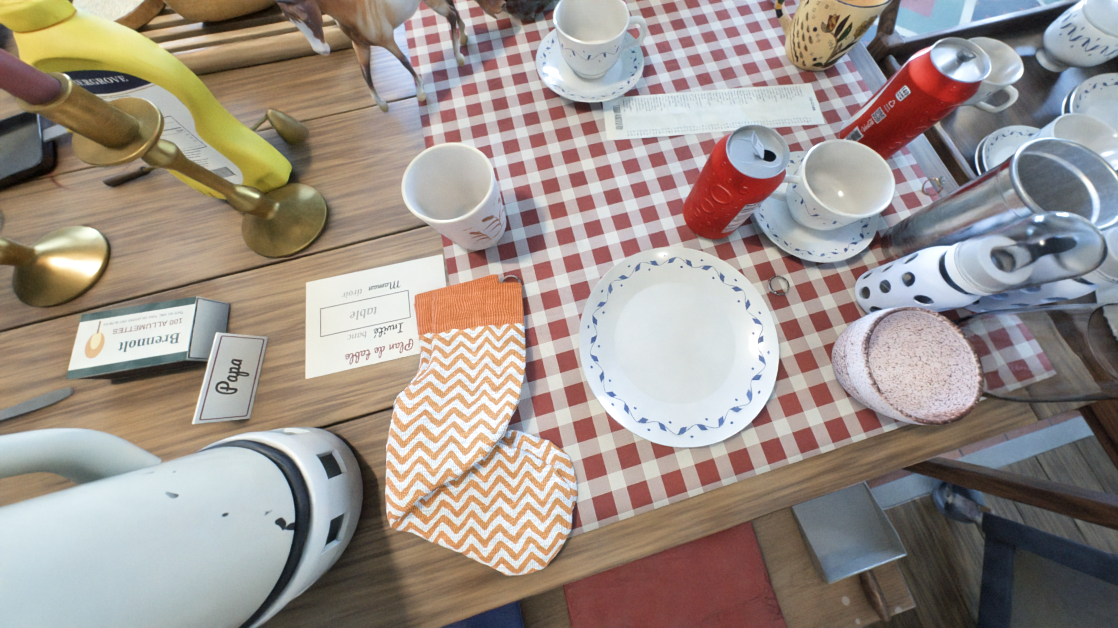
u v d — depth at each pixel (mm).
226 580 187
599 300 324
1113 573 607
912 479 968
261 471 226
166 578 163
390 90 415
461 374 302
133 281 346
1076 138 418
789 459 300
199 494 191
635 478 296
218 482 203
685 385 310
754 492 294
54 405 312
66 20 231
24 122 393
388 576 276
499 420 281
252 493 212
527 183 378
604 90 403
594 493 292
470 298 324
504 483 279
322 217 361
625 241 359
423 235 361
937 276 262
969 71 287
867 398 262
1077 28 466
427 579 275
